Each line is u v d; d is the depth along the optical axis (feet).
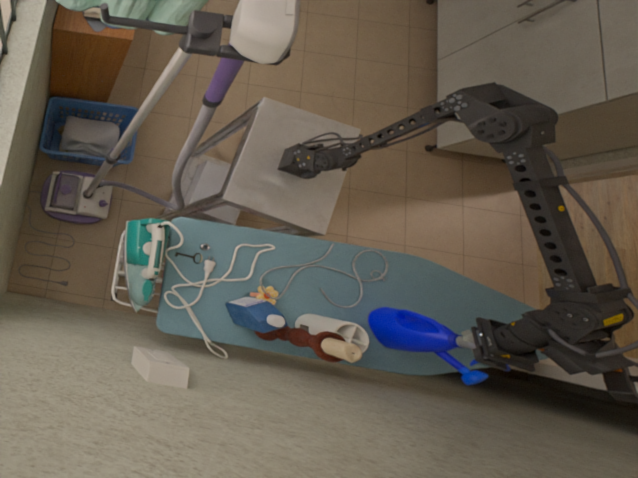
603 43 4.518
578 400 4.588
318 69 6.913
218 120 6.707
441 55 6.529
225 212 5.539
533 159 2.109
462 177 6.502
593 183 6.485
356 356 2.400
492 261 6.213
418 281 3.397
